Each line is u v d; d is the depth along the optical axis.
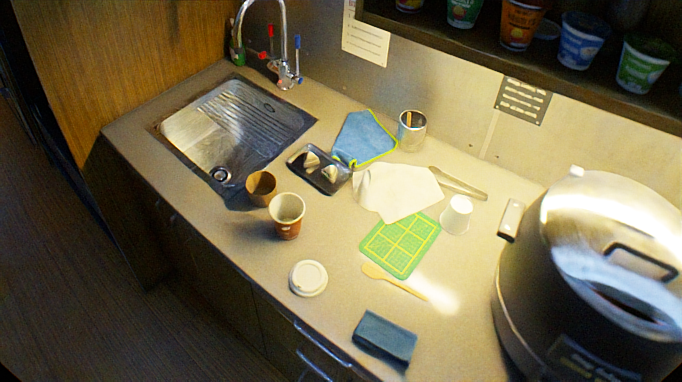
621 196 0.553
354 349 0.609
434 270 0.754
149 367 1.153
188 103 1.201
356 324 0.650
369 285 0.723
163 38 1.184
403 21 0.772
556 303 0.467
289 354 0.957
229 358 1.210
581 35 0.601
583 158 0.860
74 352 1.160
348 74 1.240
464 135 1.053
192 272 1.236
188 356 1.201
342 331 0.638
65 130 0.964
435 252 0.793
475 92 0.987
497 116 0.968
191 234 1.010
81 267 1.443
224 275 0.985
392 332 0.626
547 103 0.872
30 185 1.773
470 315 0.664
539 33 0.742
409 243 0.811
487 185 0.963
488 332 0.633
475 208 0.898
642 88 0.564
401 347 0.602
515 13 0.650
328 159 1.032
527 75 0.642
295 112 1.201
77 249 1.512
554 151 0.903
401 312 0.672
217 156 1.222
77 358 1.145
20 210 1.637
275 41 1.402
